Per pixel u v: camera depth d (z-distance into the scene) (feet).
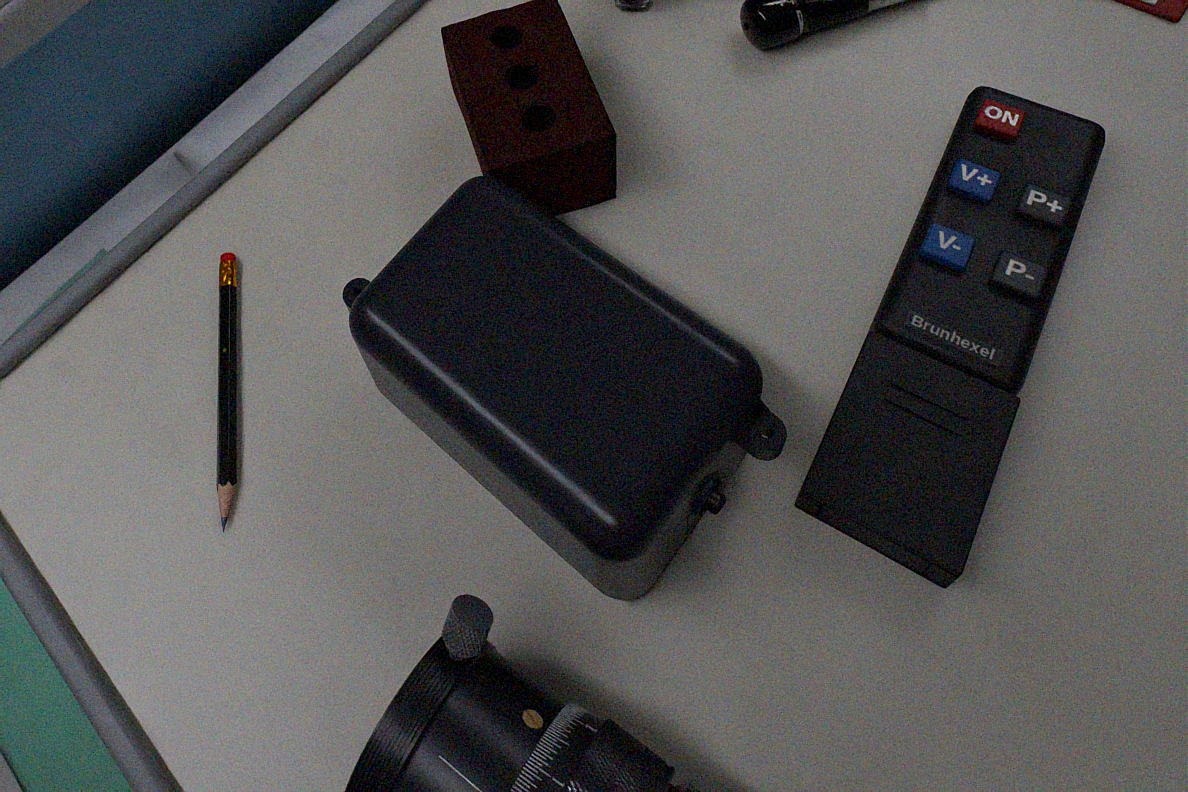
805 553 1.084
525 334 1.071
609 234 1.349
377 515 1.198
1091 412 1.107
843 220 1.296
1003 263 1.141
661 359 1.027
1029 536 1.051
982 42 1.407
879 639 1.024
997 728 0.970
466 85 1.337
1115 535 1.039
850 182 1.325
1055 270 1.141
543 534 1.096
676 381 1.011
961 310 1.133
